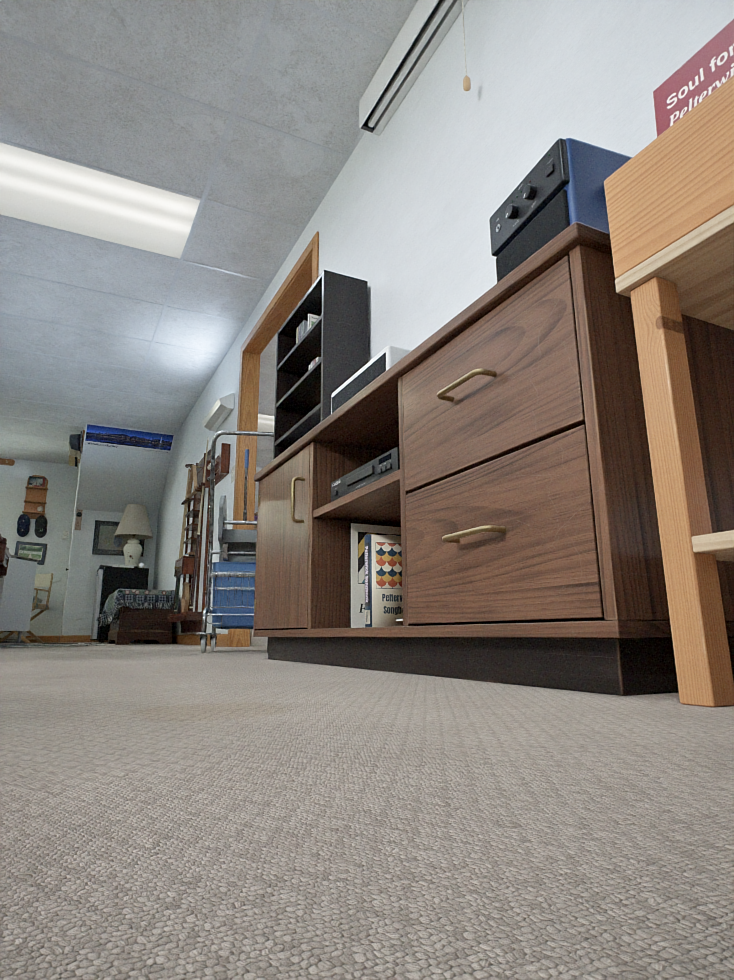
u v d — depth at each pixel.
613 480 0.779
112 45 2.430
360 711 0.624
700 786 0.312
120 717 0.588
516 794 0.298
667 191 0.743
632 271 0.778
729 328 0.893
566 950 0.151
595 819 0.258
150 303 4.314
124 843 0.231
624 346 0.846
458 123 2.102
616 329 0.847
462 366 1.079
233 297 4.247
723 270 0.750
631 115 1.411
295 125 2.816
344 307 2.528
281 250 3.730
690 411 0.729
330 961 0.147
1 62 2.500
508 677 0.951
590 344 0.817
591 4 1.568
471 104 2.039
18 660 1.999
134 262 3.843
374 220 2.656
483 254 1.888
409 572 1.170
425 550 1.127
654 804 0.280
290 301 3.856
